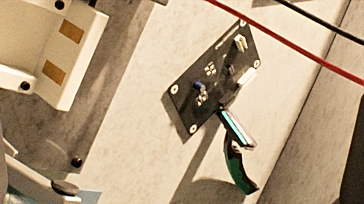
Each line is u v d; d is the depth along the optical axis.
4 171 0.133
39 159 0.393
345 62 0.642
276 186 0.652
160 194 0.507
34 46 0.354
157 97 0.467
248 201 0.609
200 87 0.480
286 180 0.646
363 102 0.126
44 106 0.383
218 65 0.499
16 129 0.373
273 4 0.529
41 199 0.265
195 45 0.477
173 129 0.491
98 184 0.453
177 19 0.454
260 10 0.519
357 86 0.626
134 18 0.411
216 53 0.493
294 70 0.586
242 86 0.525
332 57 0.653
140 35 0.420
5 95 0.360
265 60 0.547
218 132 0.534
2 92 0.358
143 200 0.495
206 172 0.542
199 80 0.489
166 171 0.503
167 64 0.462
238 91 0.535
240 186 0.568
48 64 0.350
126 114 0.450
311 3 0.569
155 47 0.448
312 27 0.584
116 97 0.437
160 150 0.489
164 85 0.468
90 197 0.448
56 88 0.341
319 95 0.650
